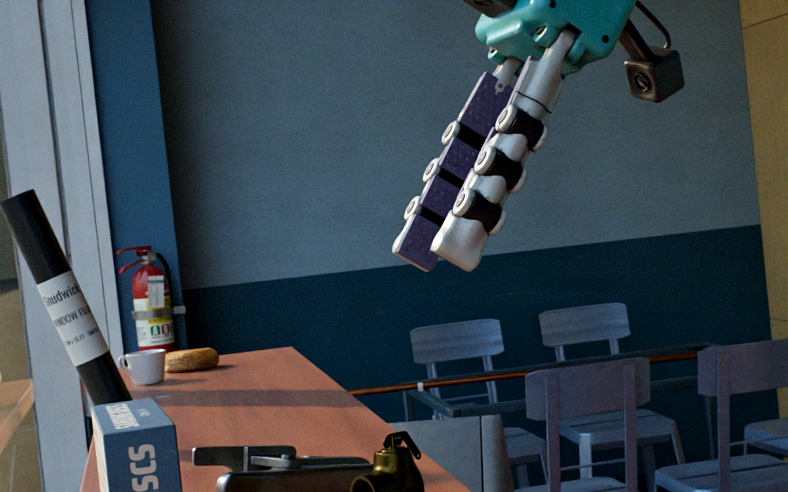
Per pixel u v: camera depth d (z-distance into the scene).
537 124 0.655
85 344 1.462
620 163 5.383
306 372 2.053
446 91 5.244
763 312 5.509
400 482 0.935
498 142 0.655
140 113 4.728
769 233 5.432
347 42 5.167
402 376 5.225
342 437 1.438
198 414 1.725
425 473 1.203
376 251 5.199
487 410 3.727
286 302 5.135
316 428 1.515
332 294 5.169
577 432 4.610
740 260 5.486
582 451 4.573
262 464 1.078
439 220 0.714
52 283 1.455
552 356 5.339
